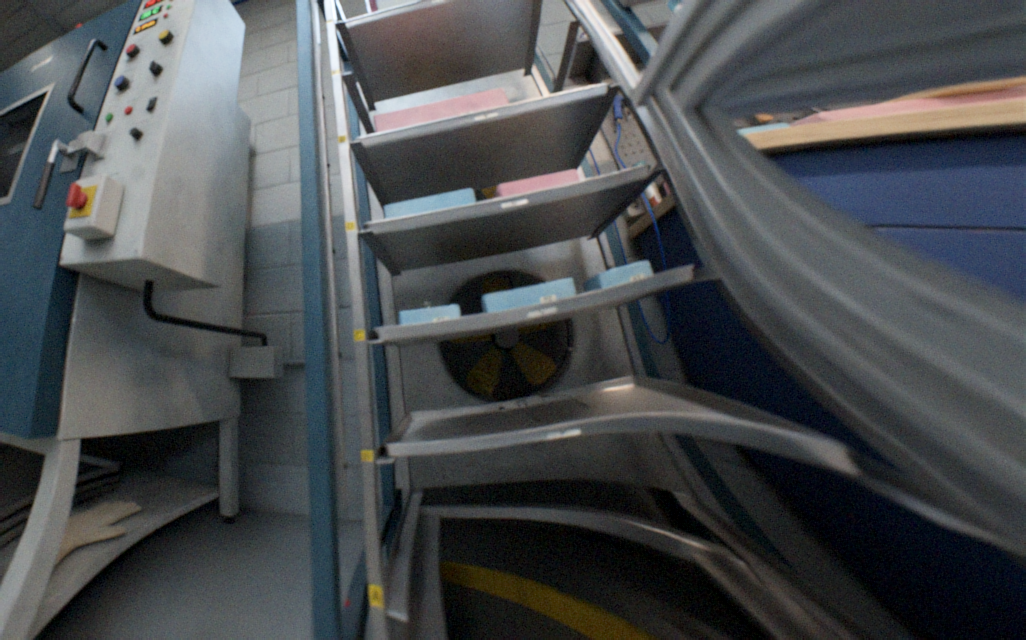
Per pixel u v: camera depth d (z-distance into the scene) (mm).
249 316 1508
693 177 292
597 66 1364
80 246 725
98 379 732
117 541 667
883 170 519
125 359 829
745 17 217
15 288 741
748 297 416
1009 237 470
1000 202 485
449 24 1051
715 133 282
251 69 2278
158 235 716
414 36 1092
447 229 737
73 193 669
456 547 773
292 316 1445
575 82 1494
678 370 872
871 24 271
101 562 624
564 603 613
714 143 275
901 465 357
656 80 328
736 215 248
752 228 238
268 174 1836
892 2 254
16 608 485
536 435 458
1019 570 541
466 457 823
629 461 686
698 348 787
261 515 1043
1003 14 270
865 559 663
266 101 2092
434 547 564
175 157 827
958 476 344
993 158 507
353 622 440
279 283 1535
